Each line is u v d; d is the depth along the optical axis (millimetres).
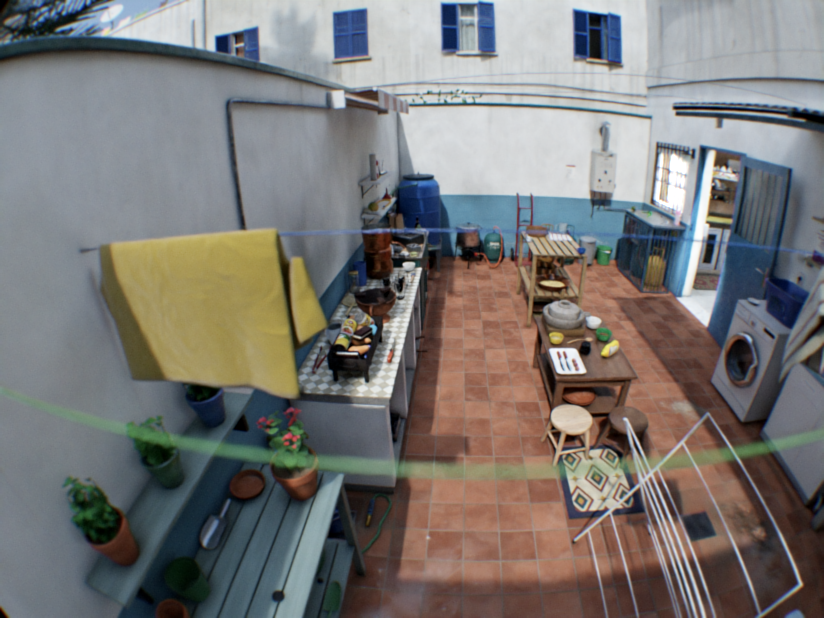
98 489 641
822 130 958
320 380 2085
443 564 1845
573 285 4218
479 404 3066
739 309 2675
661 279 4927
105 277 728
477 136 5499
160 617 768
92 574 607
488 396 3152
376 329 2256
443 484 2359
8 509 418
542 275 4309
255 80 1494
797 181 2337
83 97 639
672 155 4999
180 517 1051
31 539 458
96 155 732
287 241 1998
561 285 4156
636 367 3395
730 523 1774
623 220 5830
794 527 1558
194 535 1107
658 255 5163
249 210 1581
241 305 724
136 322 767
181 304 734
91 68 634
